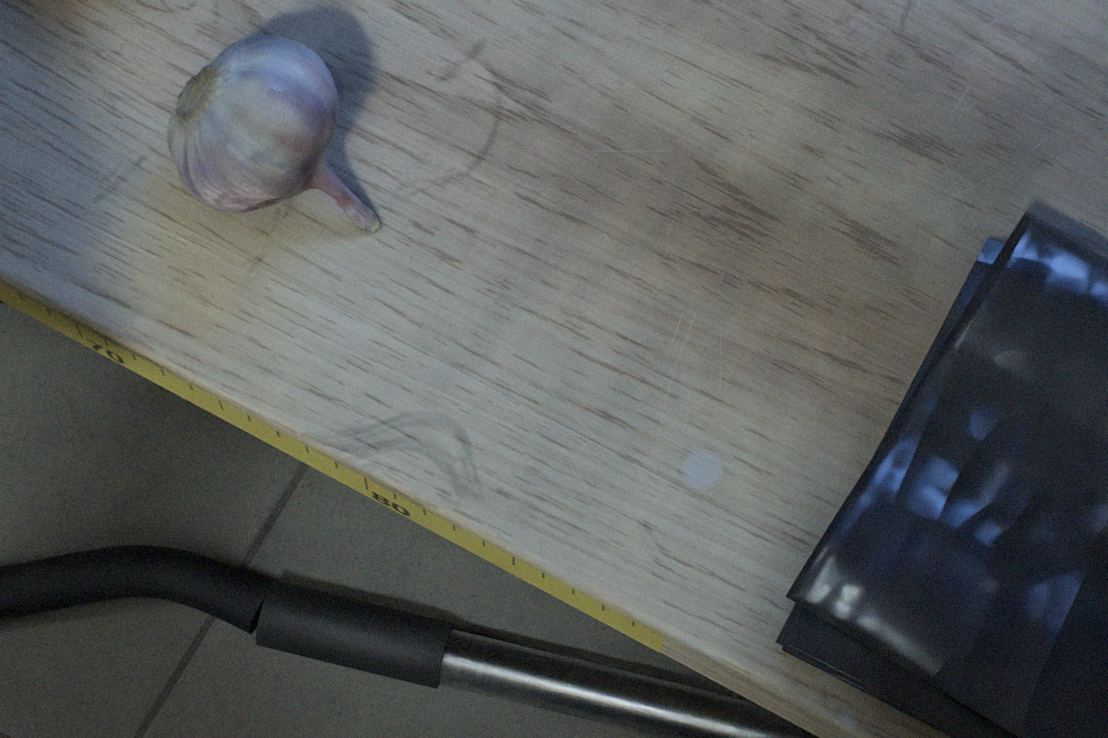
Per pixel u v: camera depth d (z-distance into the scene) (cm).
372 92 88.3
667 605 83.3
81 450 176.0
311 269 86.5
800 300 86.4
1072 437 83.3
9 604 170.0
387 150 87.7
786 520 84.2
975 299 84.1
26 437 176.2
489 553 85.3
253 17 89.1
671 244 86.9
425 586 173.6
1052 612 81.2
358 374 85.4
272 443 87.1
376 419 85.0
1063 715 80.4
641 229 87.0
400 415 85.0
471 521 84.1
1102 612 81.4
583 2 89.4
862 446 84.9
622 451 84.8
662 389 85.4
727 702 168.2
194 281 86.3
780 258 86.8
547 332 85.9
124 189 87.2
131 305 86.0
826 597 81.5
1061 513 82.6
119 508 174.8
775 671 82.8
